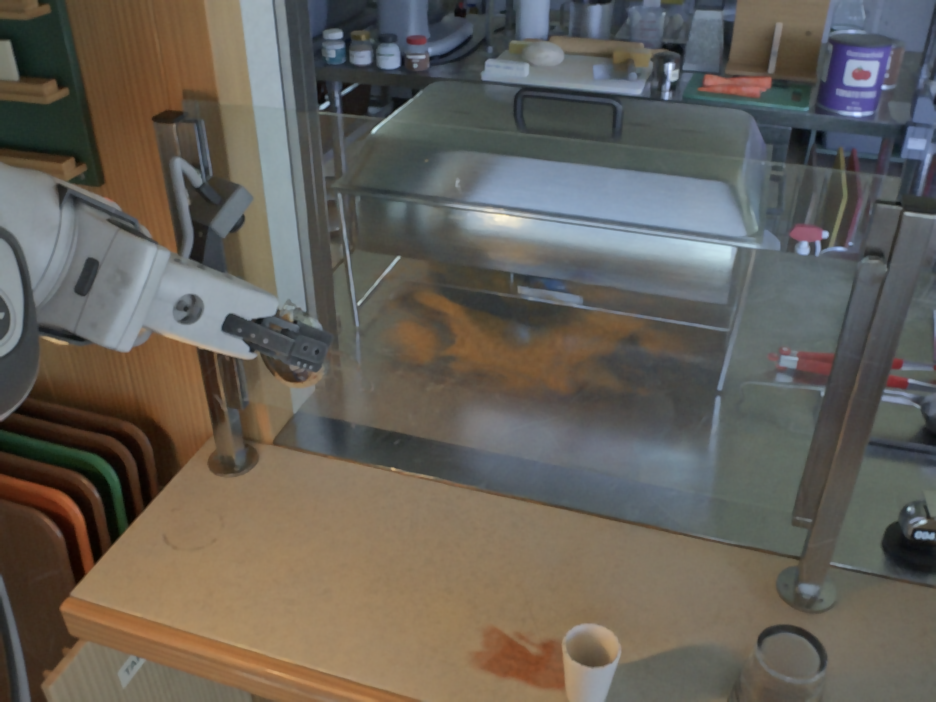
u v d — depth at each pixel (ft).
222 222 1.947
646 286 3.752
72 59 2.881
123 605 2.879
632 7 16.063
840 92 7.423
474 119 4.056
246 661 2.697
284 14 3.035
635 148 3.744
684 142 3.807
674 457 3.493
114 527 3.552
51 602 3.373
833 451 2.589
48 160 2.991
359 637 2.777
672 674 2.657
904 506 3.043
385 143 3.852
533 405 3.798
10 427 3.655
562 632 2.793
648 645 2.748
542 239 3.790
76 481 3.245
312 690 2.639
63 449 3.354
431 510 3.260
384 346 4.189
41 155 3.037
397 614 2.855
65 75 2.909
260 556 3.066
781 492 3.319
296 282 3.554
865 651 2.718
